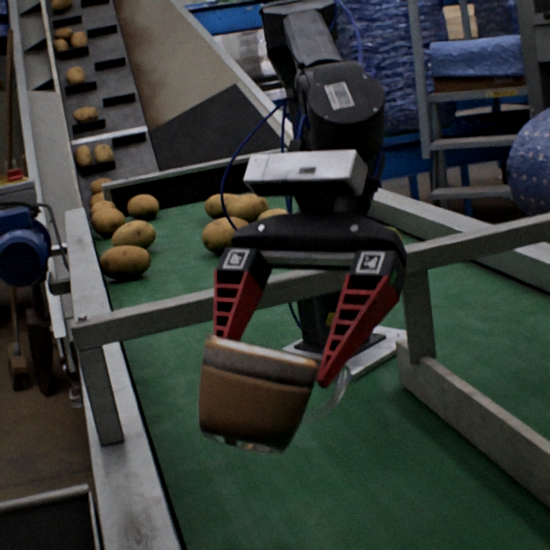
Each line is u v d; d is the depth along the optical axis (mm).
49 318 2848
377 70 4514
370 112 587
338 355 544
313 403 903
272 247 631
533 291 1159
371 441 794
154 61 3421
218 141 3104
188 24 3422
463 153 4693
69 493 668
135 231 1744
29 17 3609
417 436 787
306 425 852
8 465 2689
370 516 663
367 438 801
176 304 748
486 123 4652
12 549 667
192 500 734
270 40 897
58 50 3443
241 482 754
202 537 670
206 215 2103
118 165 3171
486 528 614
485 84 3902
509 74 3790
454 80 3965
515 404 814
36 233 1986
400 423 821
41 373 3235
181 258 1681
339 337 548
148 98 3347
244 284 613
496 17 4709
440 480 699
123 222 2019
